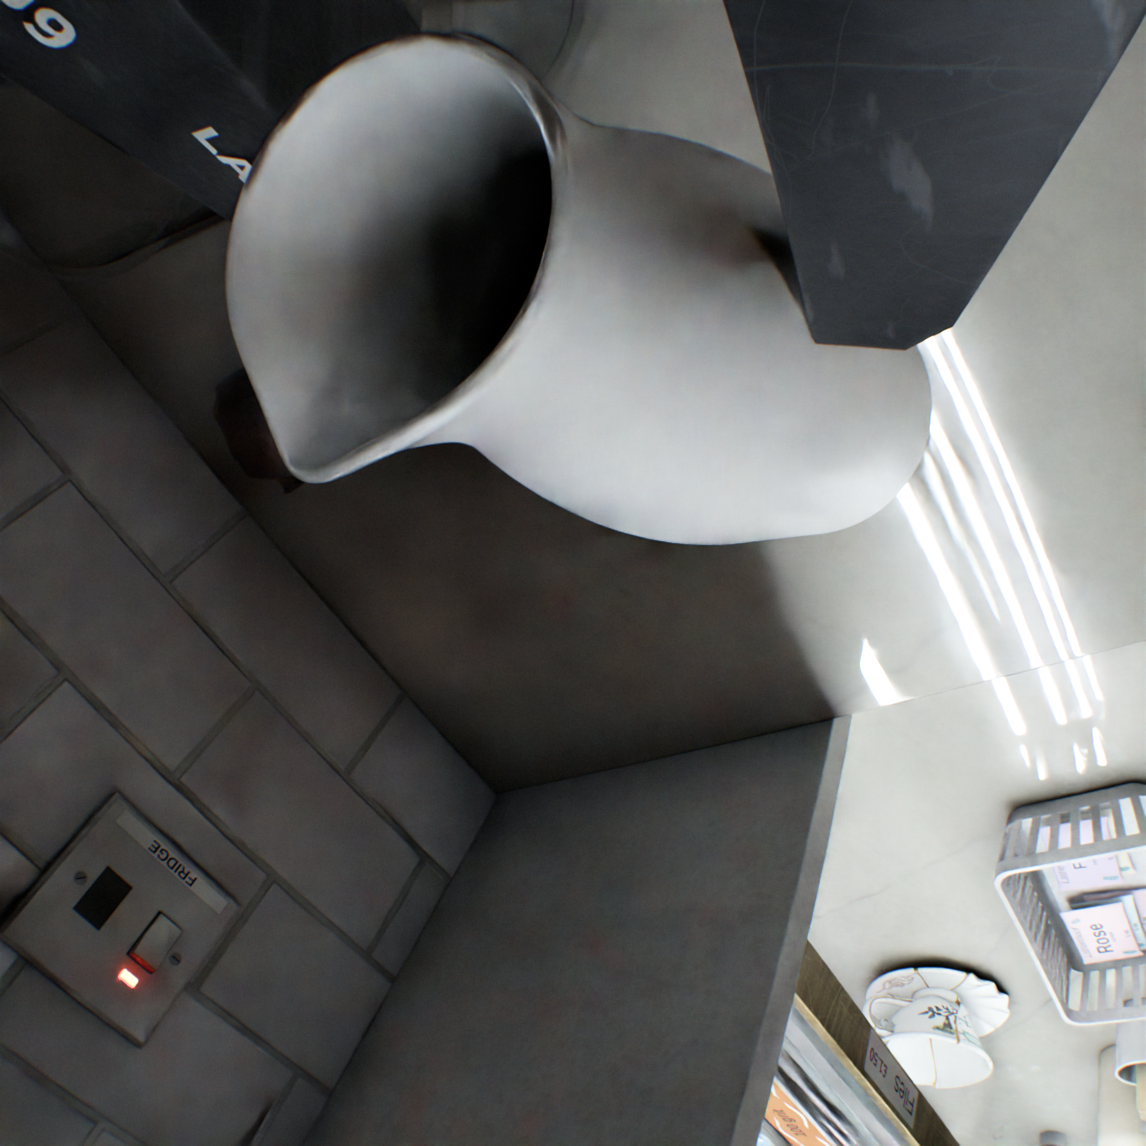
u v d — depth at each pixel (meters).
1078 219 0.234
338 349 0.072
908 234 0.065
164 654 0.414
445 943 0.471
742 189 0.079
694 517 0.100
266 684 0.457
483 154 0.074
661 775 0.475
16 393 0.378
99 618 0.391
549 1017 0.374
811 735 0.421
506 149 0.074
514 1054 0.368
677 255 0.068
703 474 0.089
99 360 0.418
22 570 0.365
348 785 0.482
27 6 0.061
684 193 0.071
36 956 0.321
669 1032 0.327
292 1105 0.400
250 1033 0.395
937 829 0.653
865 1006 0.764
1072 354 0.264
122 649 0.397
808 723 0.427
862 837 0.692
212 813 0.413
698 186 0.073
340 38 0.076
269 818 0.437
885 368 0.106
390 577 0.469
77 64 0.069
